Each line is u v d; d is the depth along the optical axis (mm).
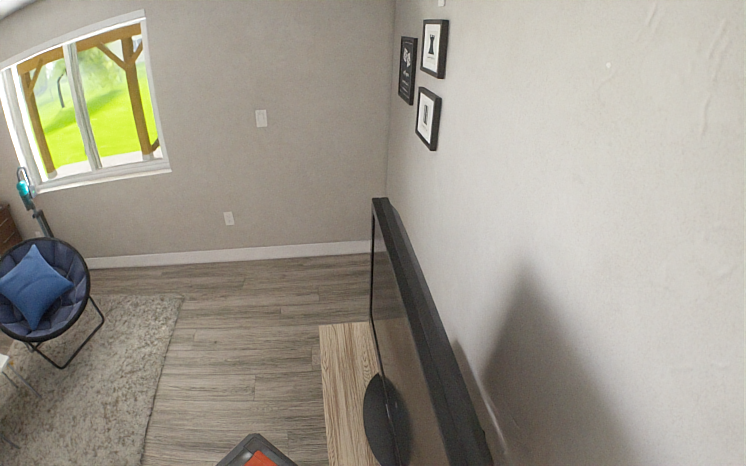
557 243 626
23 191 1657
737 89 216
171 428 1421
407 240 769
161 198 2182
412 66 1468
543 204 665
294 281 2454
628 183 427
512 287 815
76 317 1536
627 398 420
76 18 1290
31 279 1419
